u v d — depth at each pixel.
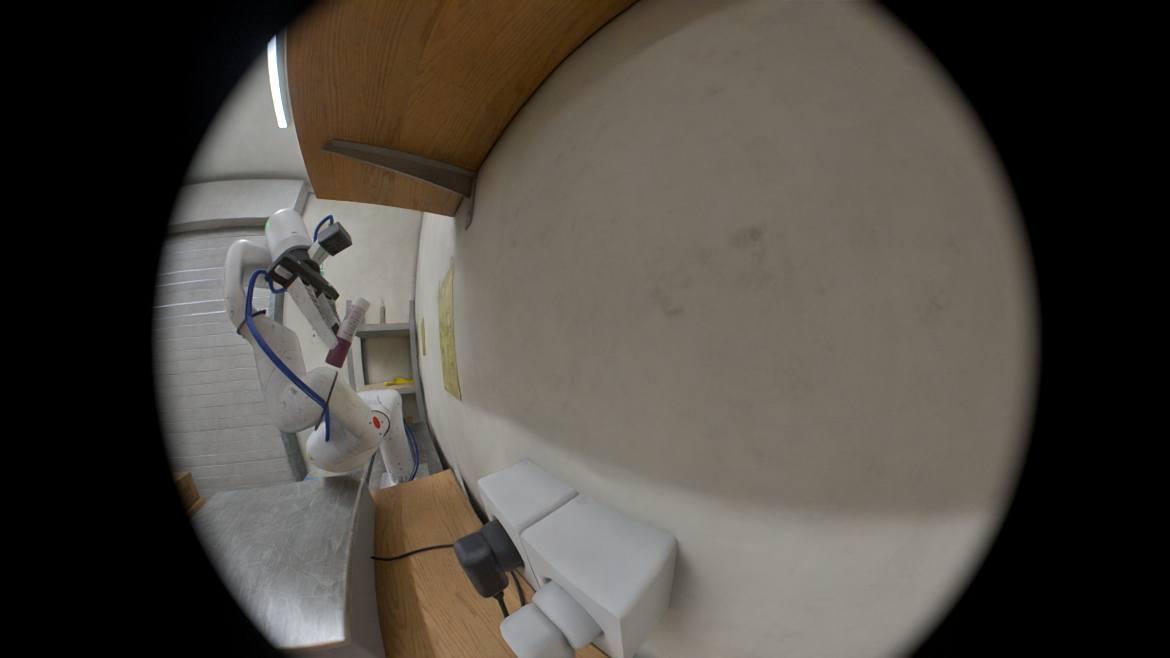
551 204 0.108
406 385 1.101
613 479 0.089
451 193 0.241
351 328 0.175
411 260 1.447
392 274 1.327
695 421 0.064
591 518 0.085
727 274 0.055
